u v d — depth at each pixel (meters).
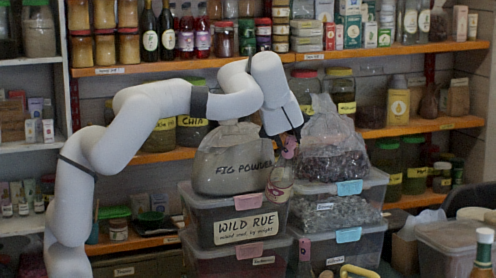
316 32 3.468
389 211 2.660
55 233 1.744
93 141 1.673
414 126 3.754
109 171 1.667
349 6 3.528
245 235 2.280
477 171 4.017
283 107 1.904
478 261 1.573
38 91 3.367
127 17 3.155
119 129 1.653
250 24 3.357
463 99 3.936
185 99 1.756
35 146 3.126
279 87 1.851
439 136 4.185
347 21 3.541
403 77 3.881
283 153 2.061
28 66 3.328
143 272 3.422
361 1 3.749
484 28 3.853
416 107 3.962
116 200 3.615
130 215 3.597
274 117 1.935
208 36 3.308
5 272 3.272
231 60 3.338
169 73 3.567
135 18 3.167
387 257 2.538
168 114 1.763
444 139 4.201
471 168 4.061
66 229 1.729
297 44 3.465
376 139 4.047
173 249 3.476
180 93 1.752
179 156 3.354
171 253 3.449
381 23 3.709
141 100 1.665
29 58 3.059
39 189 3.368
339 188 2.338
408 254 2.411
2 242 3.461
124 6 3.142
